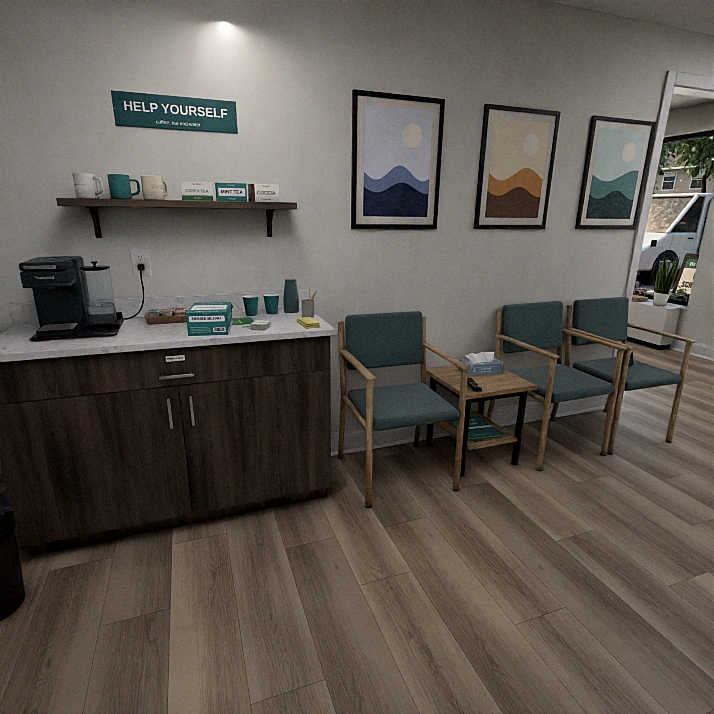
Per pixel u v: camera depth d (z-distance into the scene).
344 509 2.211
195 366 1.823
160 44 1.874
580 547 1.977
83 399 1.715
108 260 2.033
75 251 1.980
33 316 1.978
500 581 1.788
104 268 1.838
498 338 2.784
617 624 1.606
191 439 1.904
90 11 1.769
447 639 1.541
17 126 1.793
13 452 1.684
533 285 2.881
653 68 2.723
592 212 2.860
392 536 2.030
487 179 2.545
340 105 2.180
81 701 1.333
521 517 2.168
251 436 1.993
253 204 2.005
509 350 2.781
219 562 1.867
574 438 2.945
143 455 1.854
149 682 1.389
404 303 2.604
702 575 1.830
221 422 1.928
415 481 2.450
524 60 2.432
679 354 4.779
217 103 2.000
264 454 2.040
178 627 1.573
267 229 2.225
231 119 2.036
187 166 2.034
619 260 3.067
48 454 1.728
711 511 2.230
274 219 2.227
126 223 2.016
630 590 1.752
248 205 1.999
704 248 4.578
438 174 2.431
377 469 2.560
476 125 2.444
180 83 1.936
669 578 1.813
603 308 2.997
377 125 2.254
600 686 1.393
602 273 3.049
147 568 1.831
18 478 1.716
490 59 2.366
